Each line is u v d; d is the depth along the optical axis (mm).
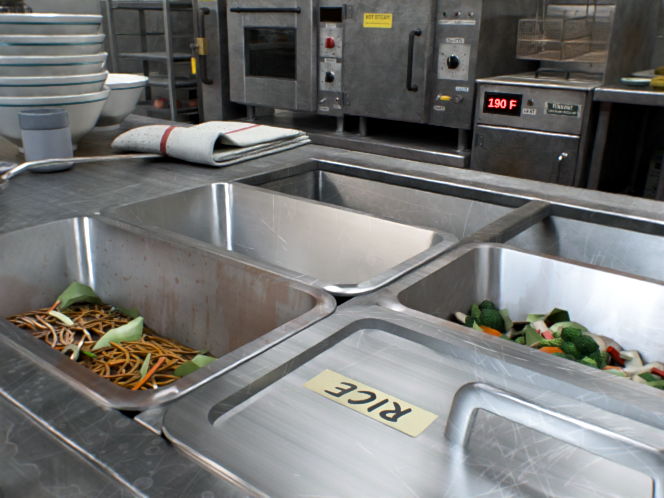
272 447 283
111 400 309
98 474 268
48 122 754
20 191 697
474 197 736
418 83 2358
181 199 687
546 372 334
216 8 2903
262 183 792
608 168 2370
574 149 2067
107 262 583
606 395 314
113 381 441
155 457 274
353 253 625
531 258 513
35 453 280
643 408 304
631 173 2583
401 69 2387
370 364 353
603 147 2039
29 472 268
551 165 2128
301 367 348
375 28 2411
